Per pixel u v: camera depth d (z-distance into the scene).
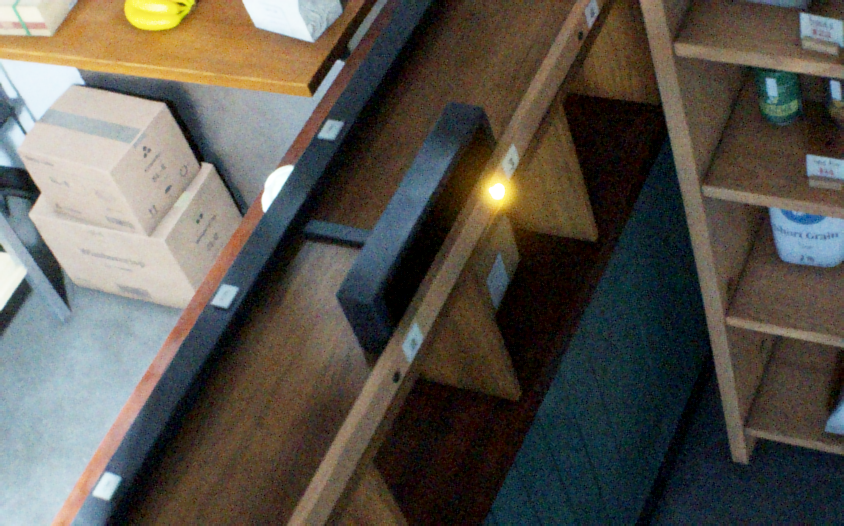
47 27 3.010
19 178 4.179
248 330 1.933
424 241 1.841
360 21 2.813
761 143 2.402
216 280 2.466
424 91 2.149
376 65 2.168
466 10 2.247
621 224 2.356
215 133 3.535
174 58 2.853
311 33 2.750
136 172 3.401
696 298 2.963
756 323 2.614
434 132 1.916
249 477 1.775
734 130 2.437
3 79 3.773
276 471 1.771
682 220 2.794
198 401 1.875
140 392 2.346
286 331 1.914
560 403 2.395
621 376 2.638
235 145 3.540
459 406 2.166
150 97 3.530
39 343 3.794
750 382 2.900
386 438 2.162
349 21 2.782
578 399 2.465
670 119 2.272
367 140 2.112
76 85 3.637
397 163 2.065
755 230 2.730
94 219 3.569
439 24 2.241
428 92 2.145
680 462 3.066
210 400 1.871
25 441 3.582
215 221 3.657
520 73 2.121
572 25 2.092
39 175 3.533
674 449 3.041
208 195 3.617
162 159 3.469
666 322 2.815
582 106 2.509
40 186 3.579
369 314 1.775
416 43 2.218
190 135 3.591
